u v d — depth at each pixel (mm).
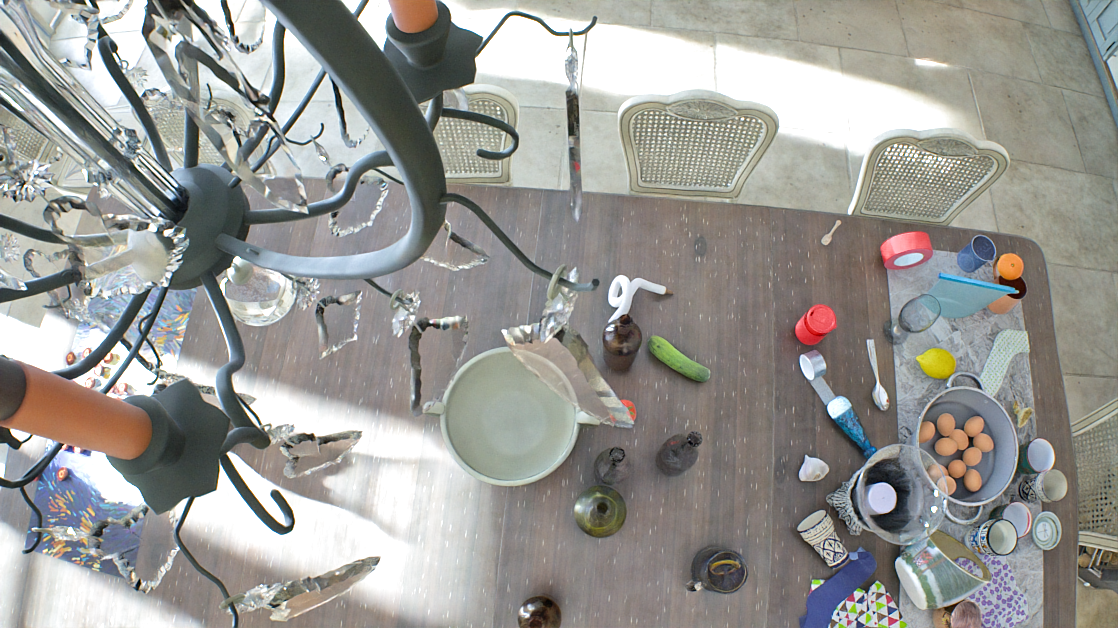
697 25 2870
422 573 1380
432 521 1421
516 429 1480
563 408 1452
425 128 162
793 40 2836
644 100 1603
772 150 2617
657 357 1517
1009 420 1376
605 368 1537
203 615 1343
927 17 2899
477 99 1654
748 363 1531
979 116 2681
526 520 1418
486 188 1717
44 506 1429
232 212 489
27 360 2371
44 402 185
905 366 1513
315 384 1539
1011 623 1267
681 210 1680
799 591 1343
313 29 126
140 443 240
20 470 1464
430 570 1382
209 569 1382
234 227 487
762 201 2532
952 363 1440
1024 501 1381
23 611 1330
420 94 340
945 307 1516
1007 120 2671
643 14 2899
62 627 1320
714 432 1476
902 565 1258
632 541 1396
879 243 1634
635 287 1525
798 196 2538
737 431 1475
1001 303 1502
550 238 1660
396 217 1694
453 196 184
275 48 506
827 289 1592
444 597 1361
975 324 1546
